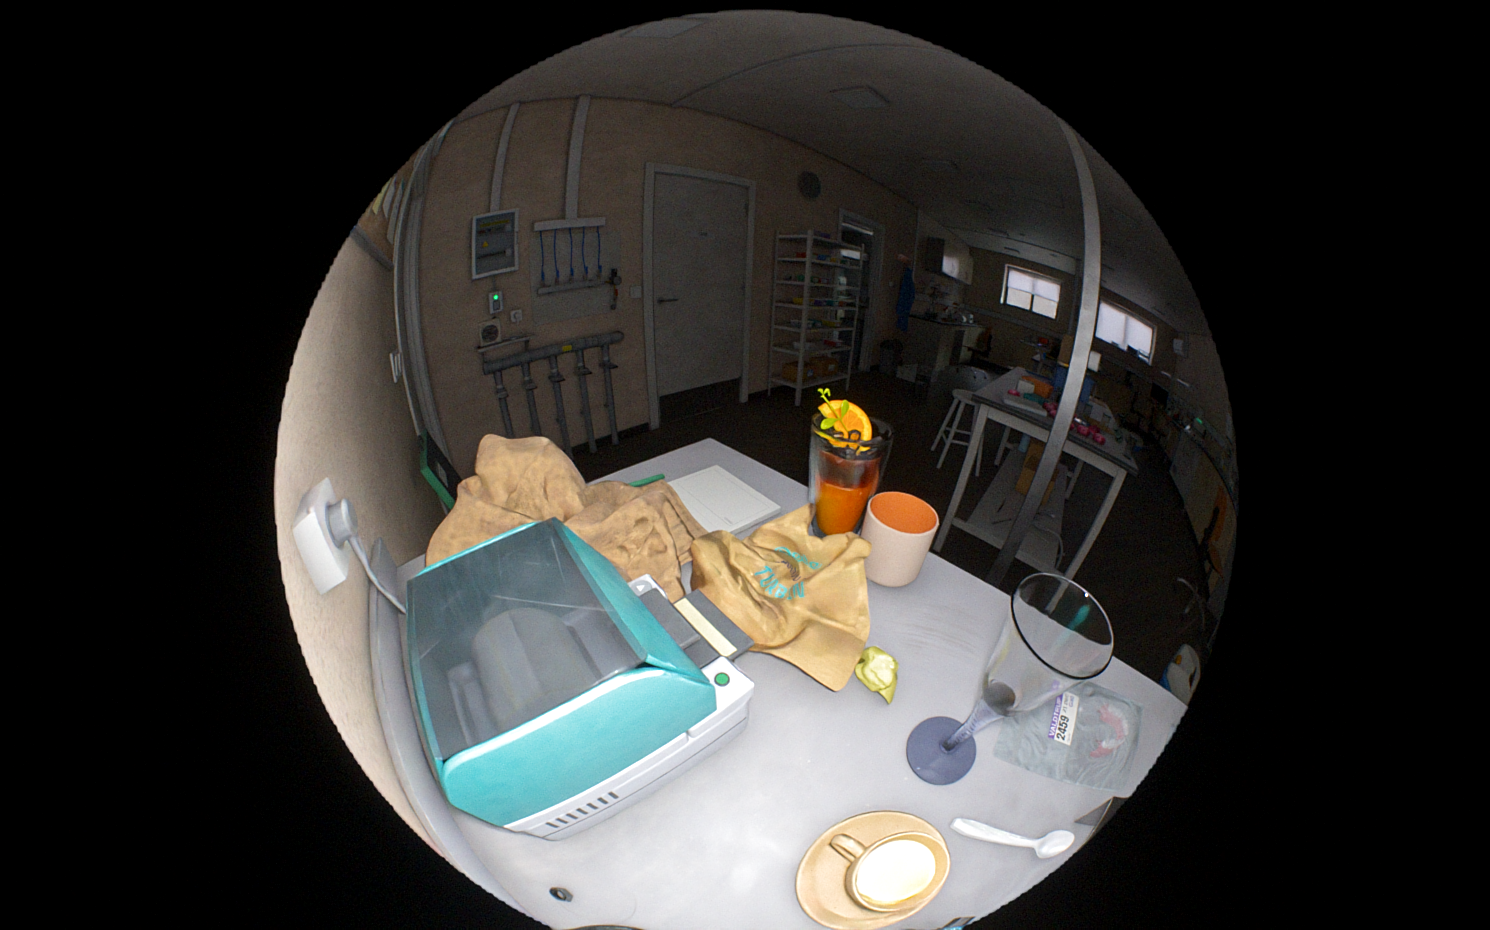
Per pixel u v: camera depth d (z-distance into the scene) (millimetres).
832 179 2977
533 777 107
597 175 1654
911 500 406
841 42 658
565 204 1612
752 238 2738
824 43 704
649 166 1833
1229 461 975
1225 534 883
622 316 2334
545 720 103
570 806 134
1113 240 1886
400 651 240
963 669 297
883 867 127
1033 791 172
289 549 76
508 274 1634
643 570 380
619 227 1977
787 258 2925
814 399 3744
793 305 3100
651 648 145
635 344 2510
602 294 2147
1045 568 1351
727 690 204
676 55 855
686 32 565
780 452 2673
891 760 228
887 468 2549
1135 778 100
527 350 1914
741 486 542
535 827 121
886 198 3689
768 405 3513
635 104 1437
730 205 2444
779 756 236
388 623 241
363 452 343
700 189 2200
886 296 4609
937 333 5007
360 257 224
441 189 960
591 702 115
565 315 2035
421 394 1454
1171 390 3655
